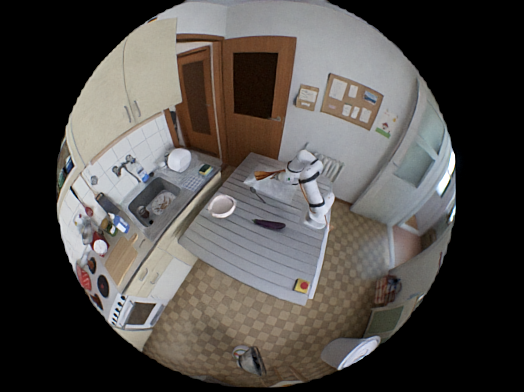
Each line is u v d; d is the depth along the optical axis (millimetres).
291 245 810
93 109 267
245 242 814
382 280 1046
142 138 882
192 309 1013
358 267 1334
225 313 1033
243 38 926
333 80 1014
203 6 415
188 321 910
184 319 916
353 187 1763
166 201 1056
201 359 584
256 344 811
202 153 2727
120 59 230
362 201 1690
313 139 1597
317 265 724
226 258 741
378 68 658
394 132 1001
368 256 1416
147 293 654
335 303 1075
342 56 786
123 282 463
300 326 941
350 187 1790
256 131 1743
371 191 1516
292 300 591
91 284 306
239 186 1124
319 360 562
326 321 943
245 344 807
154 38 314
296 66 1077
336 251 1506
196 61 1445
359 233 1662
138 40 226
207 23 690
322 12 428
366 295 1062
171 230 823
